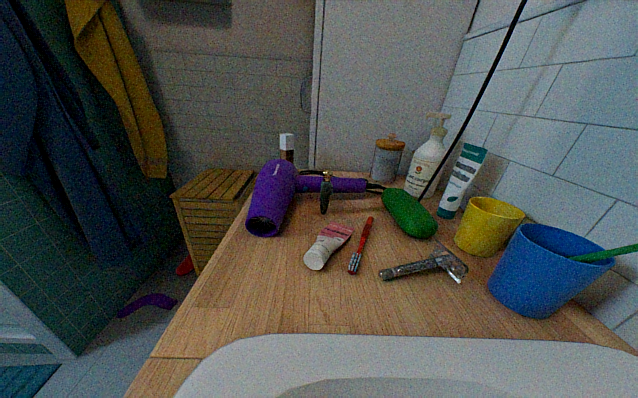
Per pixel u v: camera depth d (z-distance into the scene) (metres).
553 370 0.179
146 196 1.168
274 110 1.169
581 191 0.270
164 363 0.183
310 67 1.068
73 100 0.681
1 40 0.502
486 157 0.420
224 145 1.265
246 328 0.214
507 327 0.231
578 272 0.199
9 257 0.644
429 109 0.579
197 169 1.341
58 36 0.733
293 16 0.975
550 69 0.314
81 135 0.678
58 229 0.766
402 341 0.193
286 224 0.381
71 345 0.832
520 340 0.201
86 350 0.881
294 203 0.453
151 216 1.213
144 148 0.980
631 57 0.233
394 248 0.339
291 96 1.134
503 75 0.393
